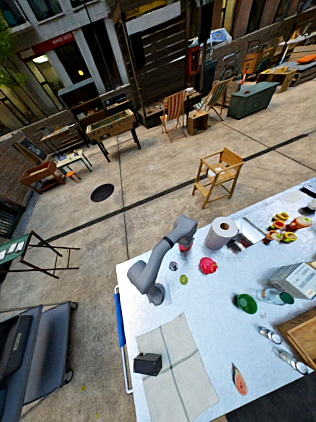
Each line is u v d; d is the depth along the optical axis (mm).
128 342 588
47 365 1182
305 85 3573
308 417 819
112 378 1134
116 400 1054
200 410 437
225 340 519
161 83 4474
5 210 3014
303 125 2563
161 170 2833
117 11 2692
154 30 3540
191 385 473
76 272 1844
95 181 3249
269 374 447
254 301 533
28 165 4002
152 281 284
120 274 785
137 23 3294
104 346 1277
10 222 2808
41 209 3083
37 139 4630
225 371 473
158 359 488
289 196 816
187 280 655
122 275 779
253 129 2909
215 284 638
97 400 1079
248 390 438
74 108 4228
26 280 1972
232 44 4499
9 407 835
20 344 990
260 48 4870
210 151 2808
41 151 3798
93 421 1019
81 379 1178
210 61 4514
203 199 2070
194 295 633
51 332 1335
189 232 357
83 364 1236
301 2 3472
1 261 1251
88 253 1990
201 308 597
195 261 725
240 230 625
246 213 821
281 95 3567
